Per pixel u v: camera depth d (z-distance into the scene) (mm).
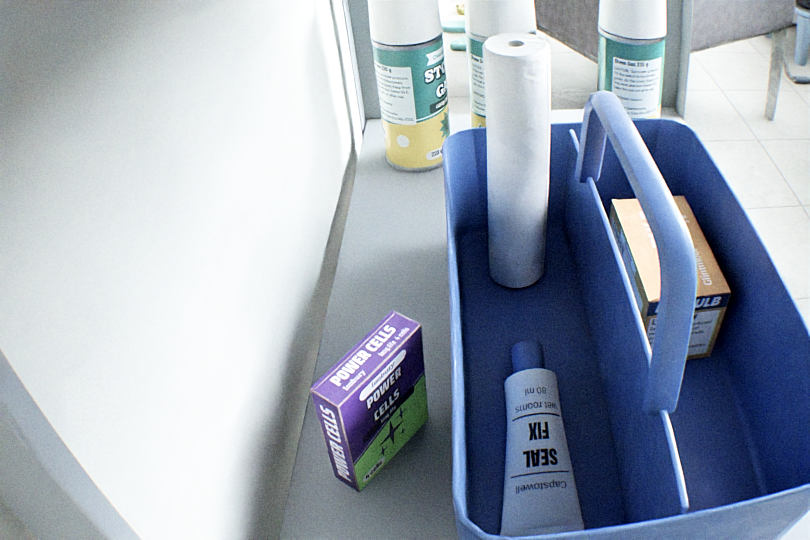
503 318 466
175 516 259
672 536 228
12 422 109
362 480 366
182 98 297
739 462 318
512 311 470
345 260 554
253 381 377
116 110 237
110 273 228
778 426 295
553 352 430
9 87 172
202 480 292
